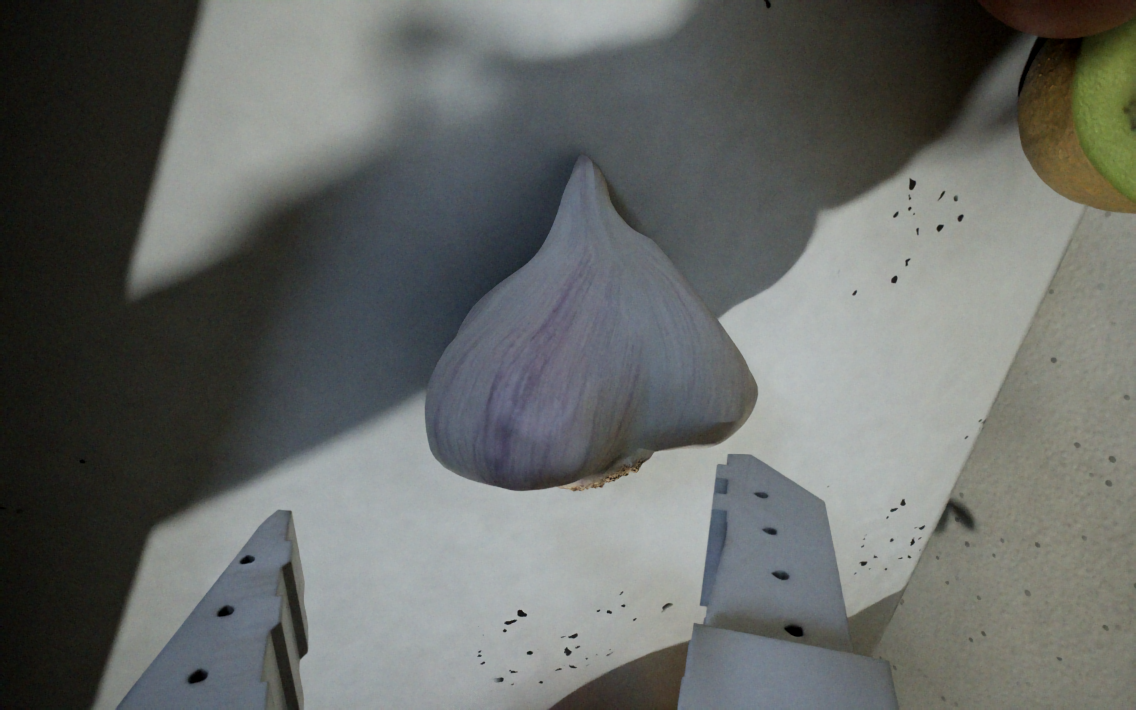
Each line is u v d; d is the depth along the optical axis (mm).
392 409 165
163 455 149
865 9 153
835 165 174
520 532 204
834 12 151
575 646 247
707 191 164
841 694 54
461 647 223
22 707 172
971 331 233
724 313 187
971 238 207
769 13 146
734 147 160
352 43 121
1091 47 150
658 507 221
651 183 157
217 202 126
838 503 260
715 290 181
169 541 161
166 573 166
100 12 106
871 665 57
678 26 140
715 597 79
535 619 229
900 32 160
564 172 148
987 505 365
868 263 197
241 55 116
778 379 209
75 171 116
